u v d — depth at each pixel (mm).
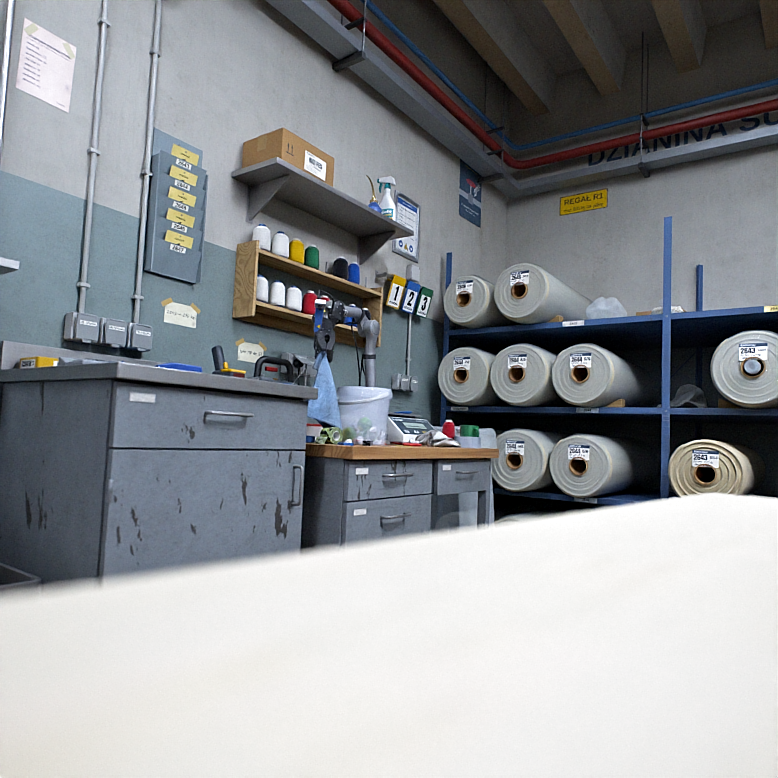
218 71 2273
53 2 1785
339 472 1834
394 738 150
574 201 4053
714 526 592
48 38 1772
